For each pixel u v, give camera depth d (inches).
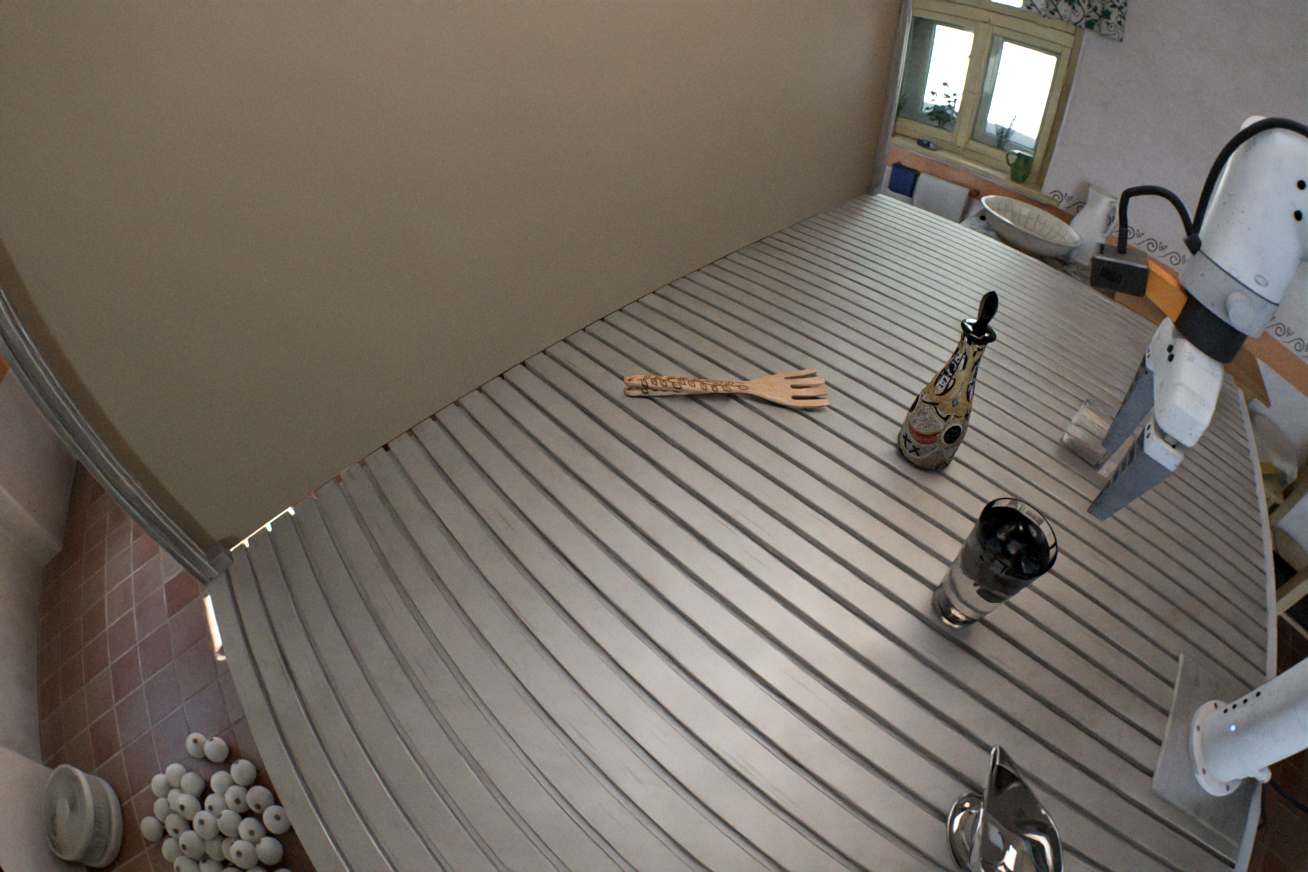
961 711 16.44
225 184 13.57
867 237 46.44
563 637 19.12
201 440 17.31
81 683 36.32
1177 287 9.13
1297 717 7.69
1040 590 20.00
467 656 18.26
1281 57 23.57
